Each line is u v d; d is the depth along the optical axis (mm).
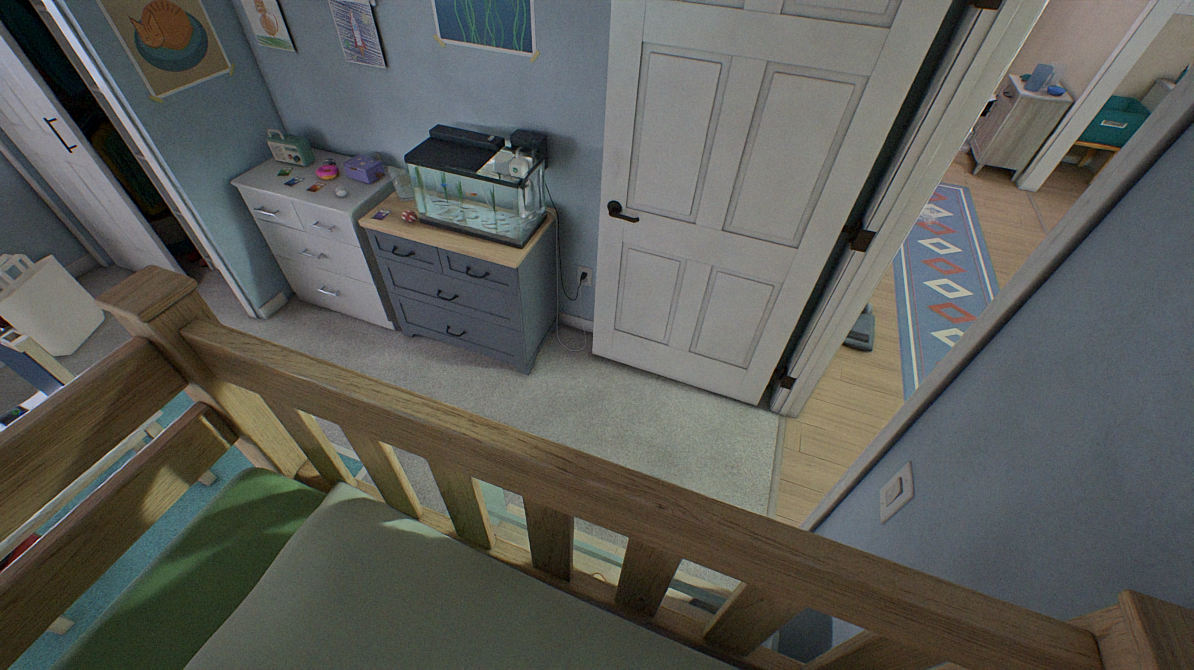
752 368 2363
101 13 1827
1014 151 4104
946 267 3387
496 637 466
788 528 431
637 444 2370
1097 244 615
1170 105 552
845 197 1666
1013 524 616
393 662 444
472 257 2143
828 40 1393
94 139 2640
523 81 1992
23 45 2259
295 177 2433
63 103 2803
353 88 2315
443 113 2231
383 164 2575
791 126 1583
